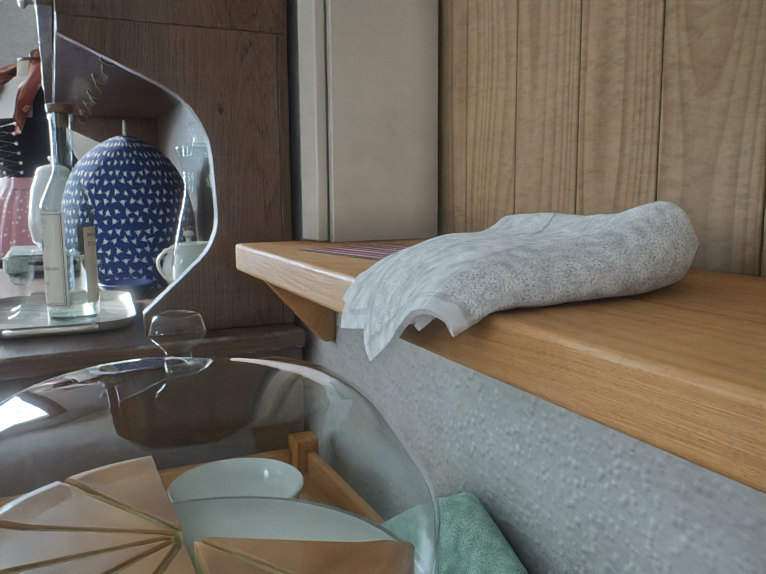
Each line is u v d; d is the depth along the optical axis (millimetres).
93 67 1152
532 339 326
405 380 699
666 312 363
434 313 346
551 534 500
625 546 433
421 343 427
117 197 1294
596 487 453
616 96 625
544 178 724
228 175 906
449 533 539
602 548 452
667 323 334
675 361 261
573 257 390
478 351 369
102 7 819
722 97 527
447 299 348
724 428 233
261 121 916
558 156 702
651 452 408
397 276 419
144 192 1312
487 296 352
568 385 304
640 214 430
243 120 906
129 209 1296
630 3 603
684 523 389
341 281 542
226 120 897
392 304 400
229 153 903
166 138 1835
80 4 809
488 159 815
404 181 888
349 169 854
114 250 1295
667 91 573
